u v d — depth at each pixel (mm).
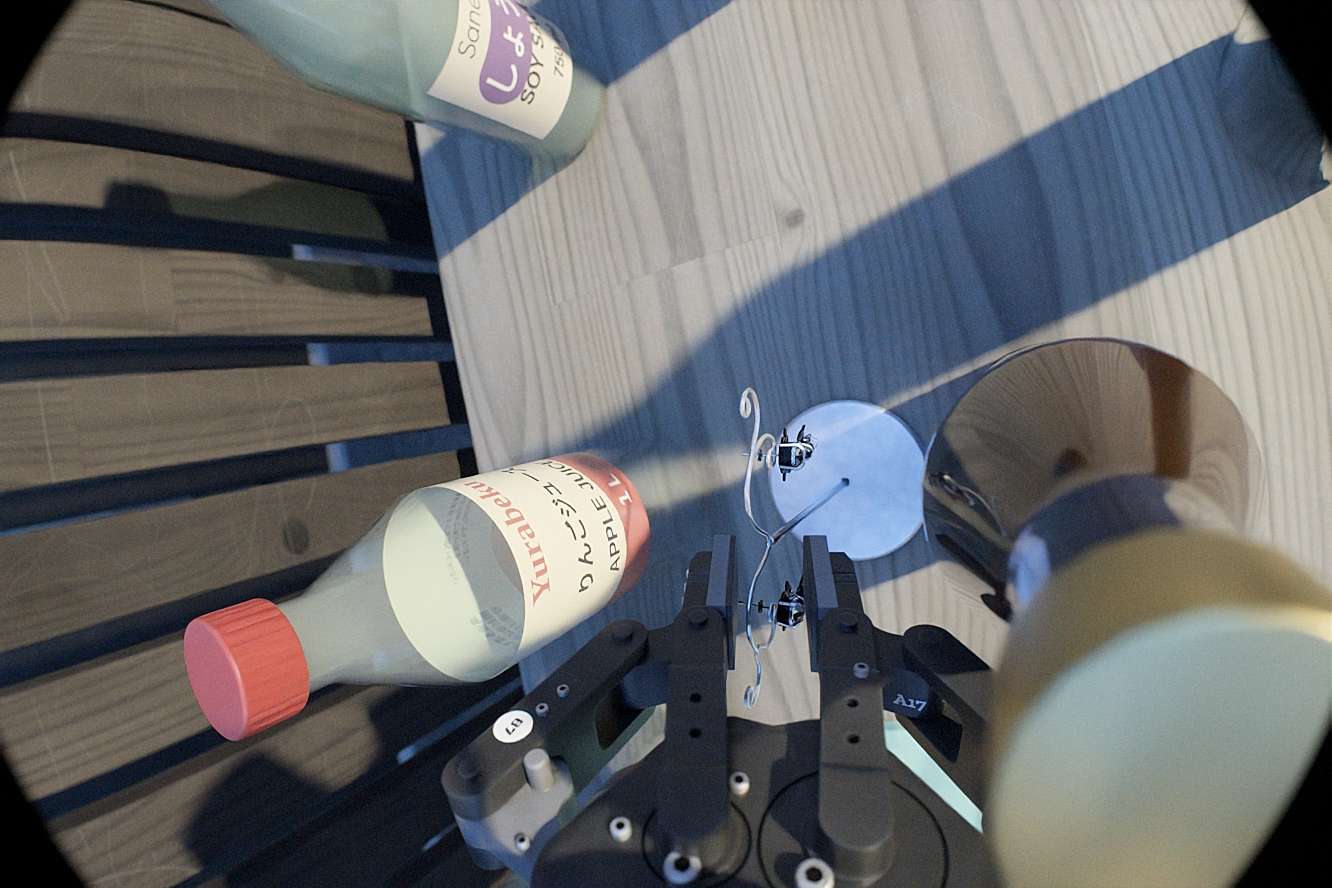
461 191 360
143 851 232
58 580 228
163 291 281
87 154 252
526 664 380
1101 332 218
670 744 117
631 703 155
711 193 286
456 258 368
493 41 234
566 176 323
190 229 309
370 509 366
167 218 289
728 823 100
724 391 294
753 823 107
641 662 152
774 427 285
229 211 313
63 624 226
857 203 255
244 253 1999
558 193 327
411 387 404
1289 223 182
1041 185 221
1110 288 215
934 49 232
